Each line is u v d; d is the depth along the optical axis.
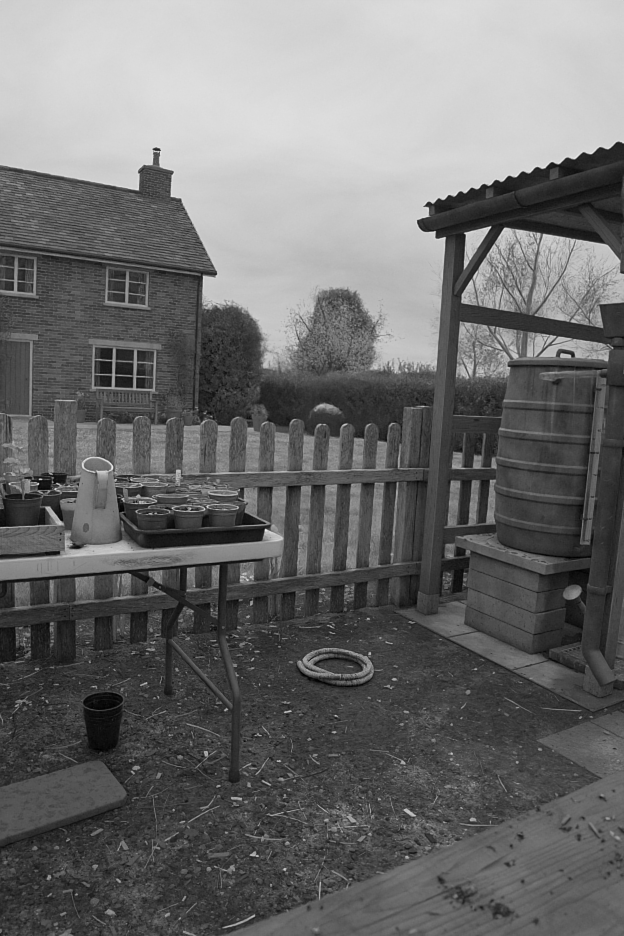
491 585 3.139
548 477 2.916
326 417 16.736
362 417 17.802
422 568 3.450
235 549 1.682
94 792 1.725
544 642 2.971
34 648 2.543
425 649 2.958
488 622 3.159
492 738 2.185
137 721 2.173
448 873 0.456
